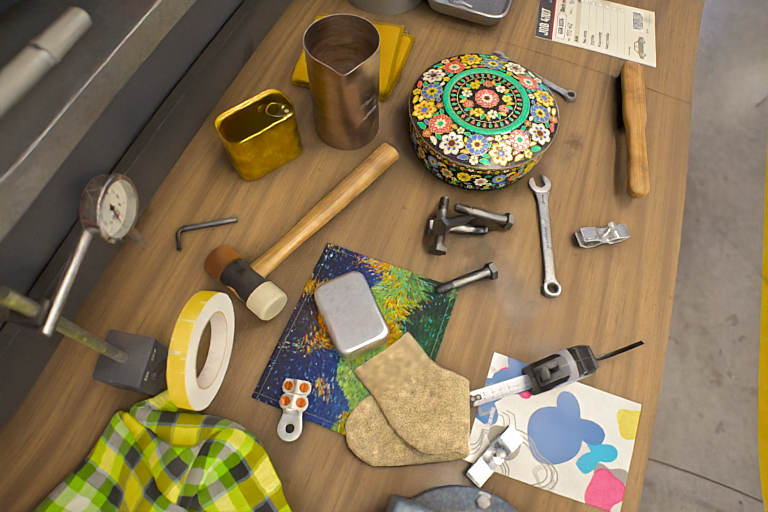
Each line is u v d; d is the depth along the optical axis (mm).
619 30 795
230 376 537
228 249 566
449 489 481
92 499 468
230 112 592
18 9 373
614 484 498
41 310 349
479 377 544
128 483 459
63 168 501
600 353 560
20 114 331
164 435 483
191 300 458
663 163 680
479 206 639
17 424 505
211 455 472
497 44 767
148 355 492
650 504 1300
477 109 607
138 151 575
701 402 1424
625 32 794
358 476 498
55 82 344
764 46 2092
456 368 548
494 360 552
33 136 323
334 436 514
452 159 592
